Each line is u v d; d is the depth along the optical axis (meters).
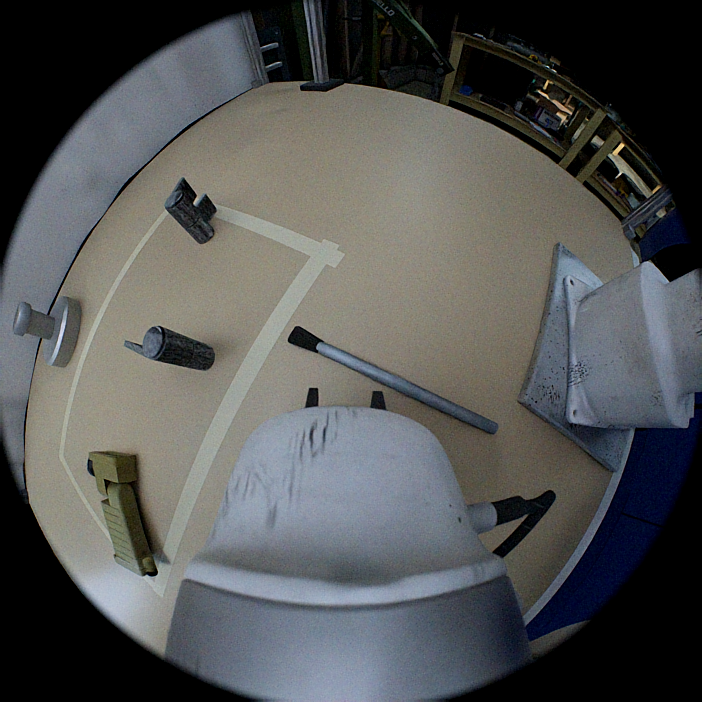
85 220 0.183
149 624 0.088
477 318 0.152
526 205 0.174
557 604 0.275
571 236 0.167
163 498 0.132
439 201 0.173
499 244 0.164
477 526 0.051
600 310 0.103
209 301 0.161
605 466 0.119
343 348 0.151
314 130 0.203
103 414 0.146
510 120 1.132
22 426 0.138
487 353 0.147
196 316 0.159
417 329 0.152
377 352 0.150
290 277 0.162
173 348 0.108
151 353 0.097
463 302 0.154
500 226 0.168
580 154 1.034
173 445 0.141
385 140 0.194
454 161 0.186
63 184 0.105
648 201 0.105
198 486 0.134
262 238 0.170
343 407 0.070
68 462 0.134
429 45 0.313
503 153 0.194
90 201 0.170
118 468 0.115
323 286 0.159
